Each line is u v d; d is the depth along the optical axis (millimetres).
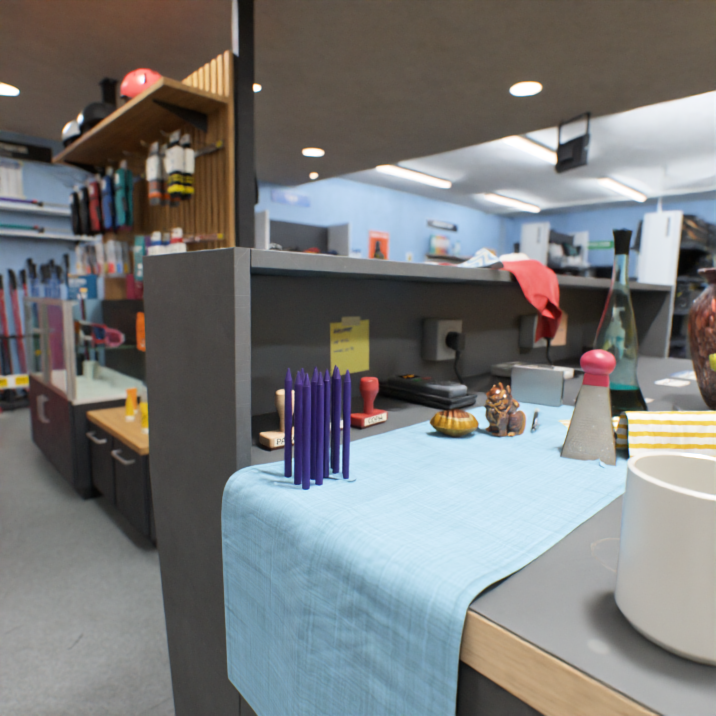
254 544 474
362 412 731
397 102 3357
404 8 2236
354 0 2182
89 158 2837
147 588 1737
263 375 773
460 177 6526
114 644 1460
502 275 854
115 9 2288
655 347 1624
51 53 2737
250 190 2049
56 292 4545
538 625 295
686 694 245
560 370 850
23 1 2233
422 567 347
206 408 564
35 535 2084
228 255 502
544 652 276
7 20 2398
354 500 454
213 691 610
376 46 2591
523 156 5459
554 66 2770
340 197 6778
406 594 339
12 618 1562
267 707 482
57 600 1658
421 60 2738
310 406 473
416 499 467
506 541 392
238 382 515
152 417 688
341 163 5011
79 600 1661
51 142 4386
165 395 649
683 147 4983
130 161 2744
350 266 606
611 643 281
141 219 2710
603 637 285
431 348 1022
